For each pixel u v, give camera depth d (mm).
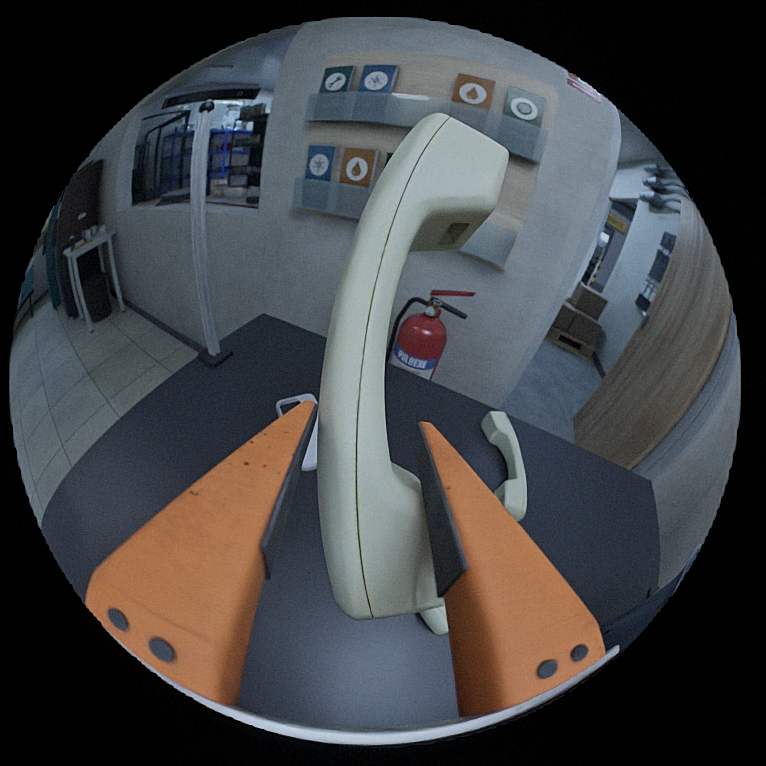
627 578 293
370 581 76
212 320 490
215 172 4004
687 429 639
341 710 153
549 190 509
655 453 824
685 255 721
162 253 1255
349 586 76
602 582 299
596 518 407
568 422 1838
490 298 755
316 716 137
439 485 68
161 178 3001
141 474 322
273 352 599
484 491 67
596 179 422
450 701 169
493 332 810
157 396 437
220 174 4144
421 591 78
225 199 1267
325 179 701
